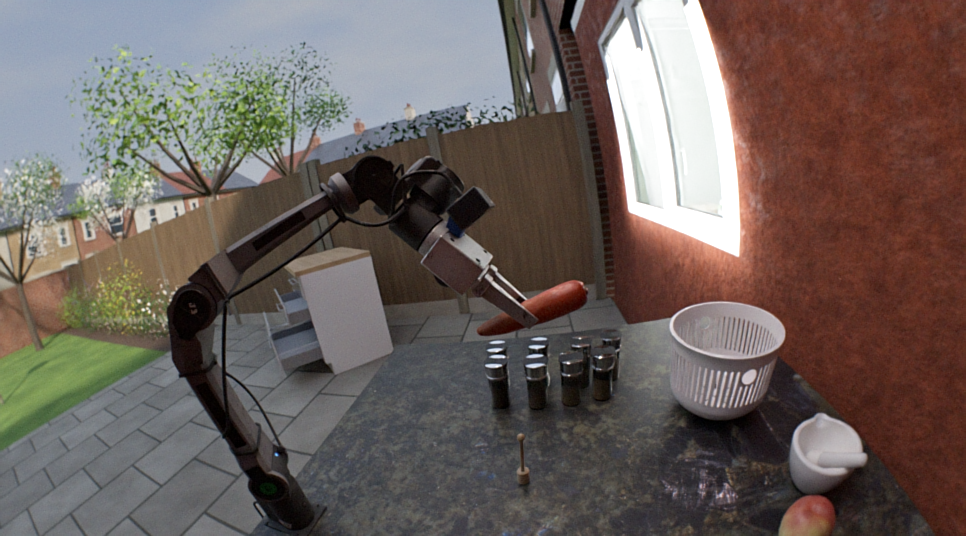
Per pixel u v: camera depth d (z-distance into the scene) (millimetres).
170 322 324
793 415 343
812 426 254
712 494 305
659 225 1503
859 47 176
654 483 376
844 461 154
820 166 385
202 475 1390
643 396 584
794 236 514
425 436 637
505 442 575
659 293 1602
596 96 2216
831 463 178
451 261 397
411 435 647
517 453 538
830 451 212
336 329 2485
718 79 708
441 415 700
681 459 396
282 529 412
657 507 332
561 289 400
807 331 467
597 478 429
